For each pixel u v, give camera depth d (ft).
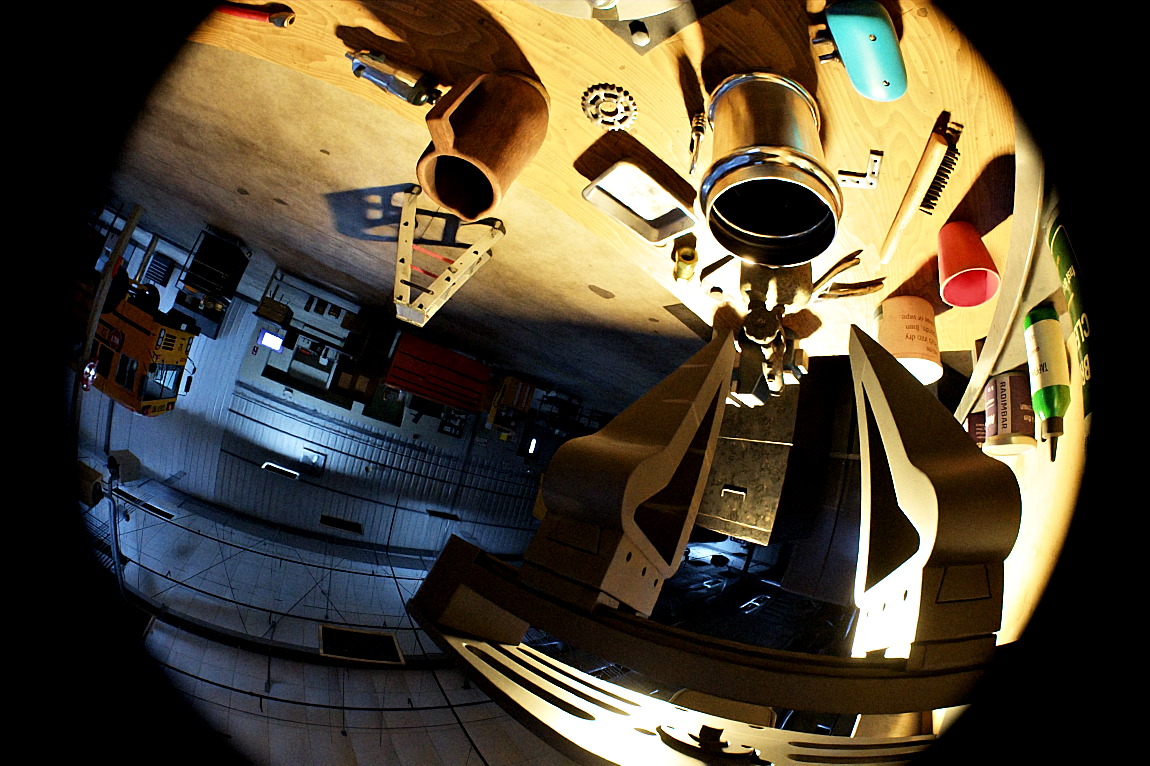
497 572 0.229
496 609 0.248
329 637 9.894
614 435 0.265
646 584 0.239
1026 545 0.354
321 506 33.369
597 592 0.181
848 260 1.468
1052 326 0.254
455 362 19.867
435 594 0.220
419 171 1.034
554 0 0.516
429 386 18.893
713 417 0.319
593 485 0.210
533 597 0.195
